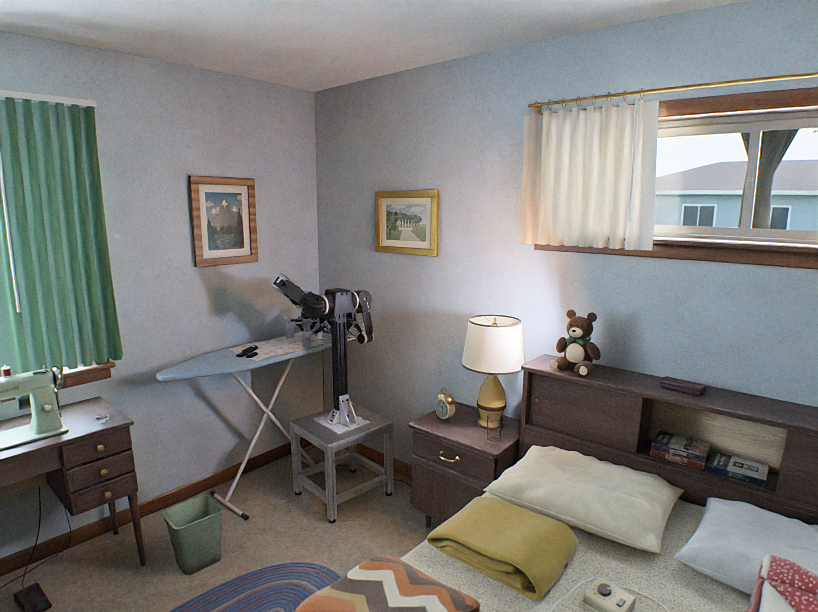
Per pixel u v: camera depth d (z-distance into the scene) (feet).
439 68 8.380
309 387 11.498
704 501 5.888
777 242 5.930
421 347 9.591
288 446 11.188
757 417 5.352
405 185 9.252
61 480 6.642
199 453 9.540
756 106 5.571
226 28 6.679
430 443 7.961
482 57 7.826
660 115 6.278
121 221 7.917
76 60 7.074
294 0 5.805
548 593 4.570
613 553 5.115
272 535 8.366
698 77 5.939
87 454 6.605
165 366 8.809
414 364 9.776
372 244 10.034
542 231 7.261
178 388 9.051
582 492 5.529
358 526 8.650
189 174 8.683
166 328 8.737
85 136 7.113
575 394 6.897
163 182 8.352
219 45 7.382
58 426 6.552
